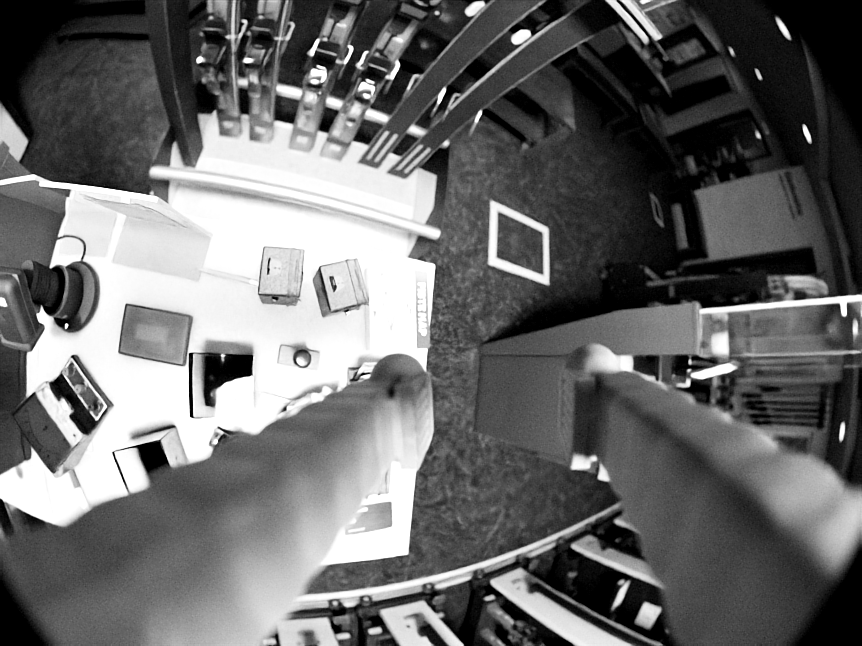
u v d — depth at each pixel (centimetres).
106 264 28.4
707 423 5.1
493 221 169.0
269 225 102.6
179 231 34.1
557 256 194.7
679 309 72.3
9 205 10.1
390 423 12.3
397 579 133.4
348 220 115.8
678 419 5.6
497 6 38.1
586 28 36.9
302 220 107.9
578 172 219.2
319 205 85.9
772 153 220.0
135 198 16.6
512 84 61.8
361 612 115.6
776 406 220.4
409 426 12.5
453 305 153.8
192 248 35.2
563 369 13.9
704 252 288.9
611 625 88.5
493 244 167.9
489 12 40.2
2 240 10.5
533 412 123.2
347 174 114.9
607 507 227.2
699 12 172.4
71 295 22.5
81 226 25.4
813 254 150.0
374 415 10.6
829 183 90.1
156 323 31.9
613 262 233.8
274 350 40.8
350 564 123.0
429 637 95.7
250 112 78.8
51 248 22.0
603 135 256.9
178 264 34.3
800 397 172.4
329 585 117.1
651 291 175.9
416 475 141.2
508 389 138.6
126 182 81.8
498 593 144.7
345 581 121.0
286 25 46.8
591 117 249.6
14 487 14.4
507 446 167.9
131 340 30.0
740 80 223.6
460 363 154.5
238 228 38.4
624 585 136.8
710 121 320.2
